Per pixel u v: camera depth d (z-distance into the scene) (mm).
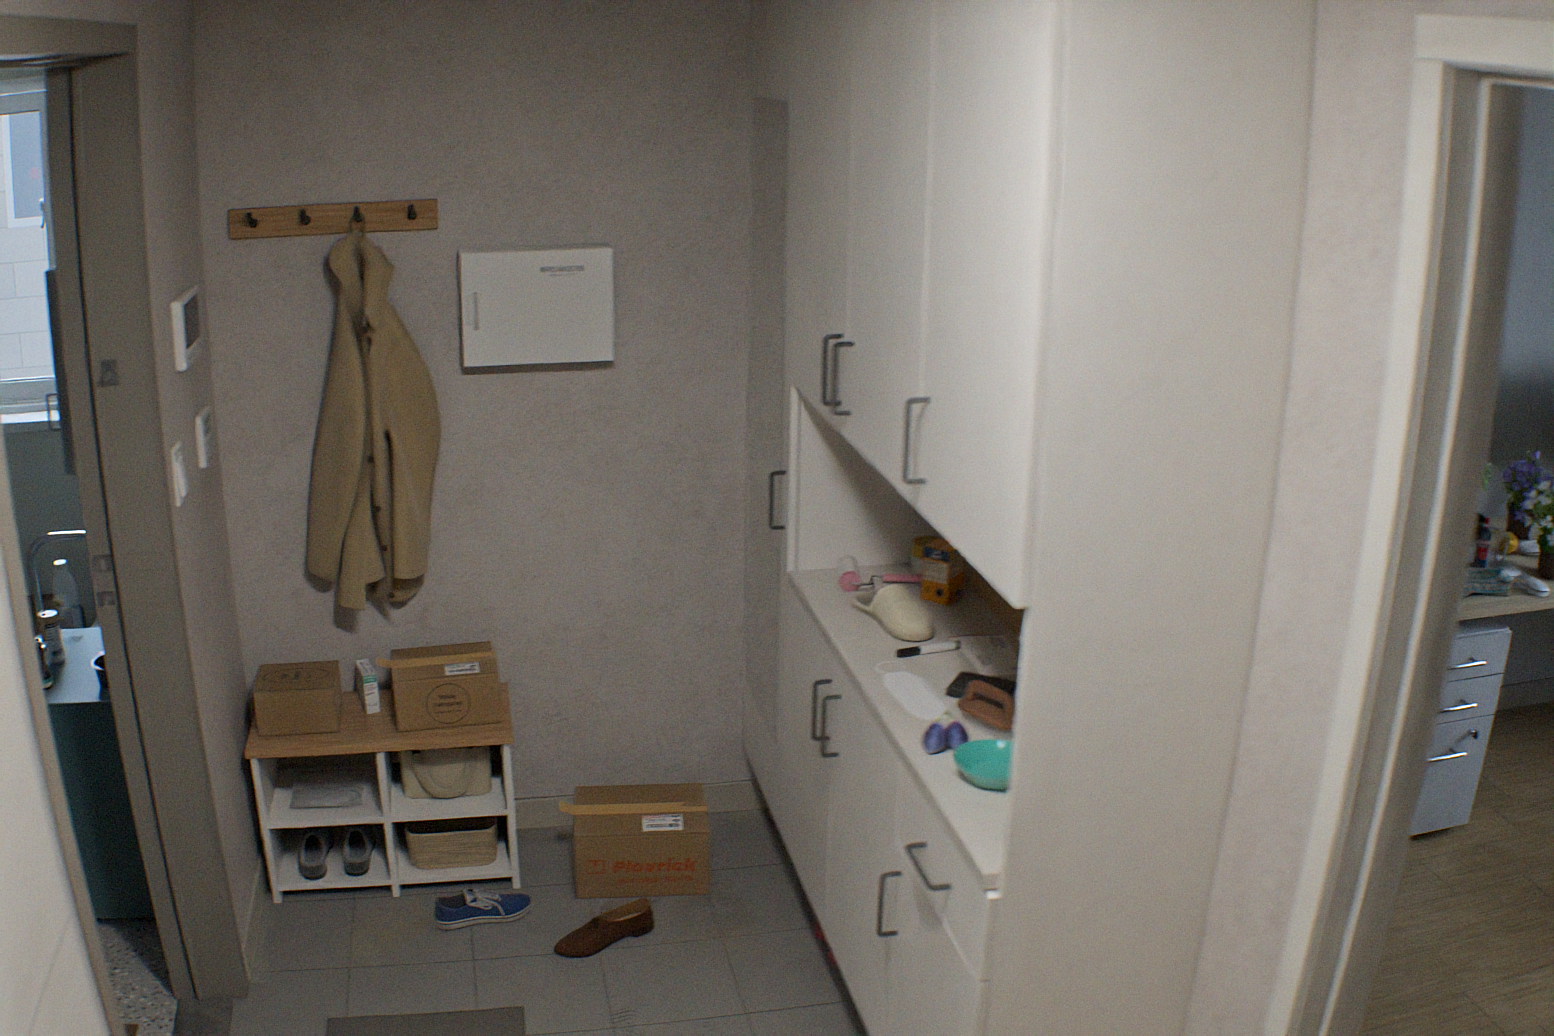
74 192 2370
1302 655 1797
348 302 3125
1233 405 1792
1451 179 1442
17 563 1661
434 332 3293
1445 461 1547
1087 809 1946
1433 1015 2897
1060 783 1921
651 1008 3021
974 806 2149
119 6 2237
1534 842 3589
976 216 1875
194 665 2820
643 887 3438
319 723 3273
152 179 2562
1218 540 1852
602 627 3621
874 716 2500
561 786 3741
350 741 3253
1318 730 1762
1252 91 1660
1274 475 1840
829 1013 3014
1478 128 1430
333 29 3019
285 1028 2874
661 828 3413
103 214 2396
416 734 3301
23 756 1495
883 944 2515
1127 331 1726
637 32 3171
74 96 2304
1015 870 1953
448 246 3236
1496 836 3636
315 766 3574
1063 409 1741
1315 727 1769
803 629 3021
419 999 3012
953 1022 2132
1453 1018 2878
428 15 3057
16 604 1646
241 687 3383
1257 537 1864
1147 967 2074
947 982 2156
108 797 3065
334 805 3374
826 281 2675
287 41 3004
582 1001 3036
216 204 3084
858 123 2397
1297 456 1789
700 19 3191
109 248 2418
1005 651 2708
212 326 3170
